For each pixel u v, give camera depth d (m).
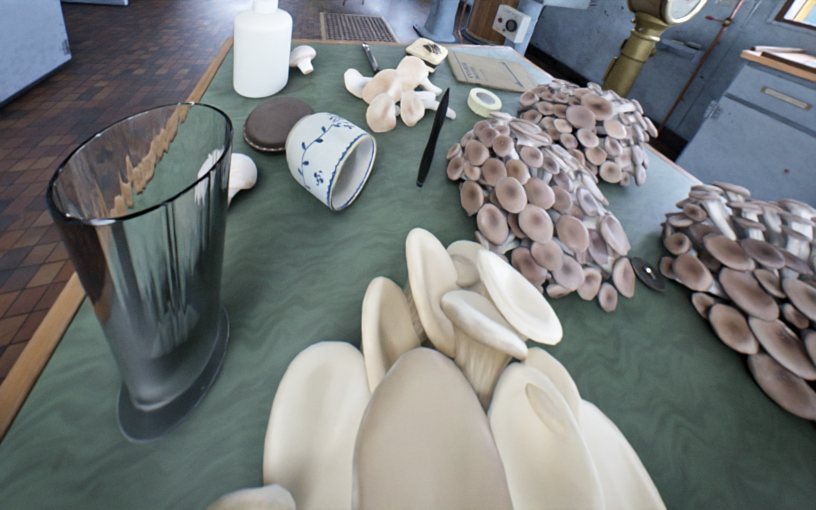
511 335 0.124
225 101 0.361
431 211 0.272
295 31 2.399
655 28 1.433
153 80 1.493
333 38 2.387
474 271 0.190
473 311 0.131
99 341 0.160
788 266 0.217
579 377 0.183
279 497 0.088
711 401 0.184
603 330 0.209
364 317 0.133
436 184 0.302
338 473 0.106
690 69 1.760
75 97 1.289
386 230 0.247
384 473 0.089
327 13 2.944
